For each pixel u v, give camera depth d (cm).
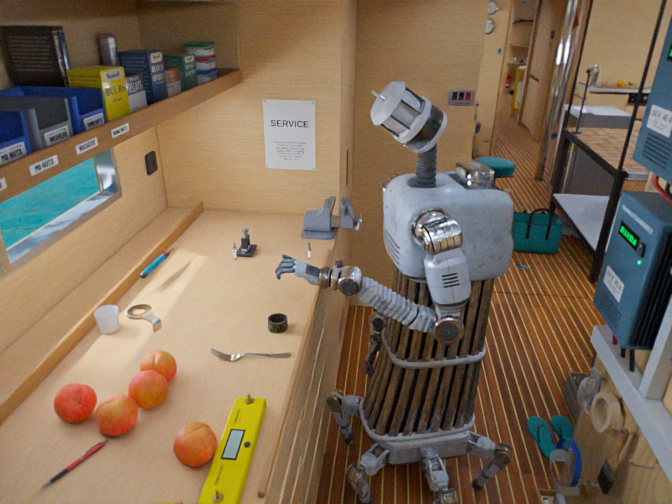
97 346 135.6
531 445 223.5
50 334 140.2
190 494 95.2
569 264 380.7
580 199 439.6
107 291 161.3
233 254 185.9
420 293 162.7
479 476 198.3
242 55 195.8
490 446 190.2
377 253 307.5
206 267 176.6
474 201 148.8
